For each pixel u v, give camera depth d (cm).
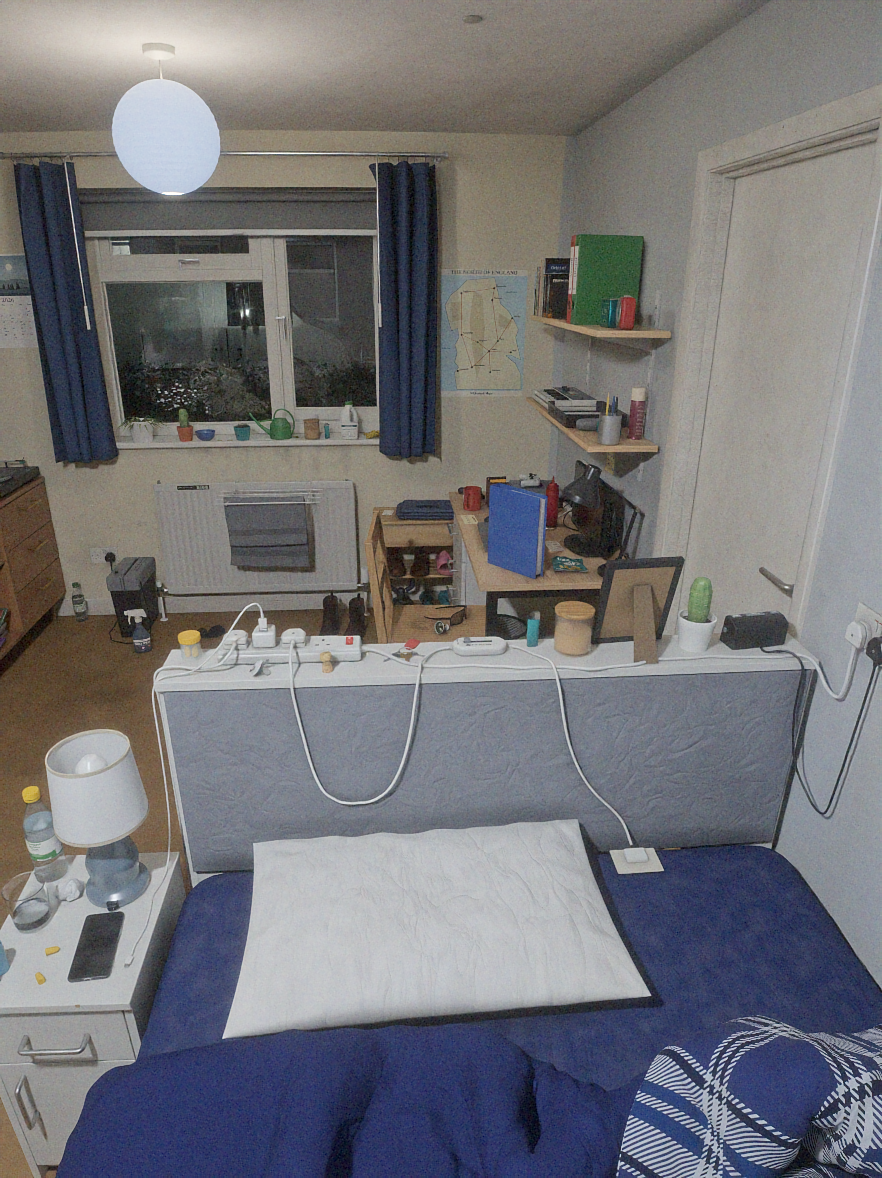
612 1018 125.0
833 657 152.3
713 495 223.0
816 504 154.5
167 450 375.3
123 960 134.4
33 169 309.9
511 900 133.1
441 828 162.2
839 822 150.9
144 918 143.6
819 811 152.2
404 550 406.2
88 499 381.6
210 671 147.6
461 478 393.0
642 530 265.3
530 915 130.1
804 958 135.9
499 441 386.9
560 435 383.1
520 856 143.6
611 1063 117.4
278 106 278.6
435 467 389.6
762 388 191.8
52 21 180.0
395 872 139.2
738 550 208.0
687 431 229.5
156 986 142.4
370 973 120.3
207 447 376.3
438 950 123.2
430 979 120.0
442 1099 105.9
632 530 276.0
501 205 343.4
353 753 152.8
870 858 140.8
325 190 346.9
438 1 171.1
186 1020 123.9
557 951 124.8
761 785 164.7
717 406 218.4
